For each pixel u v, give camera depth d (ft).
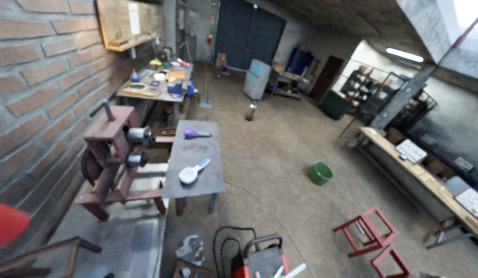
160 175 3.469
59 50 1.972
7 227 1.172
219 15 15.780
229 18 16.291
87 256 1.889
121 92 3.859
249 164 6.967
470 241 7.385
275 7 16.665
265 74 12.016
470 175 10.643
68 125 2.330
